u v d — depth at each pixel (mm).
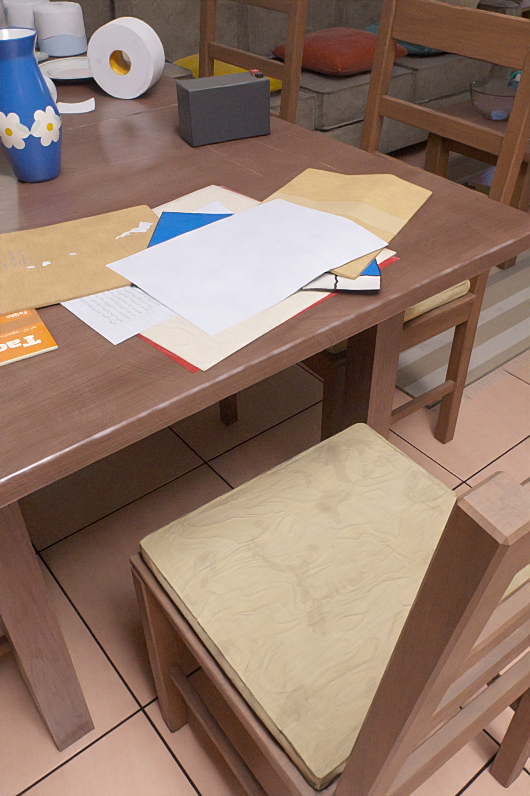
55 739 1120
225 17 2739
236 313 780
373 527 916
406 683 435
